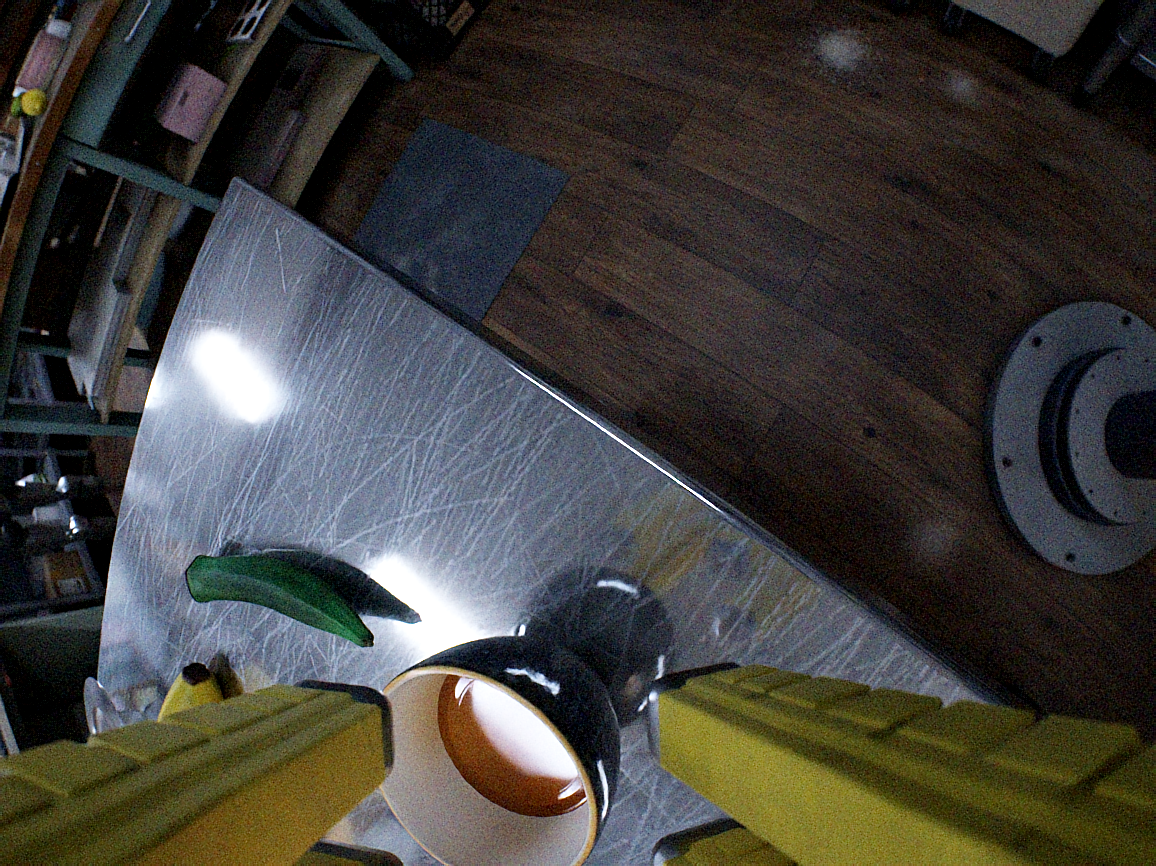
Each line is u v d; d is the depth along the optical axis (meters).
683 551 0.138
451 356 0.171
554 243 1.150
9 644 1.128
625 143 1.093
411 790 0.117
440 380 0.172
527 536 0.157
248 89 1.532
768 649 0.127
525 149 1.197
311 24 1.454
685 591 0.137
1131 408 0.512
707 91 1.020
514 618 0.157
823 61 0.913
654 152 1.065
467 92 1.285
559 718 0.096
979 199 0.783
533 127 1.192
